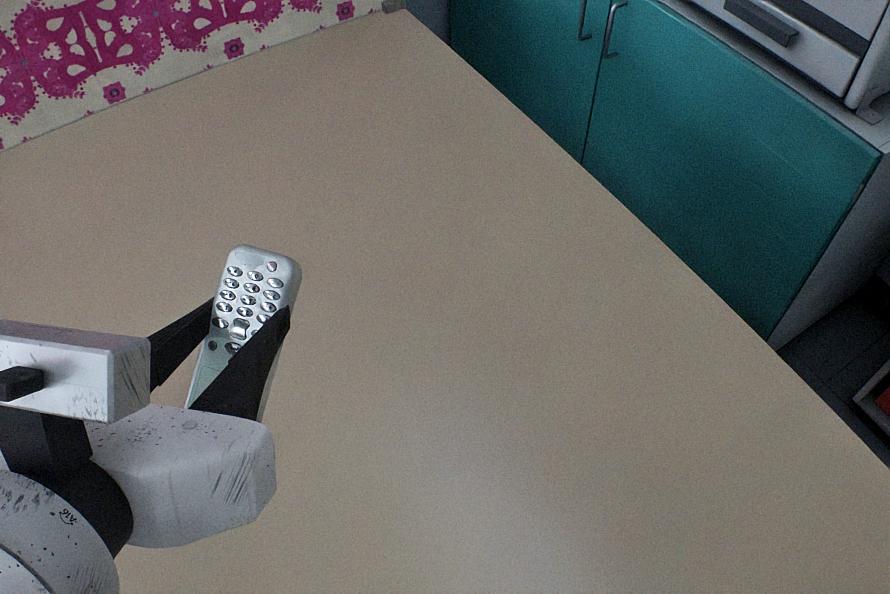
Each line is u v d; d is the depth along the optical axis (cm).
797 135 106.0
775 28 102.2
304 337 74.8
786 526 60.6
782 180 113.1
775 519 61.1
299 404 69.8
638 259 80.8
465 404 69.5
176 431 26.9
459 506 62.9
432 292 78.3
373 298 77.9
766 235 122.2
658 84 129.7
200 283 79.8
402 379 71.4
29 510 20.4
